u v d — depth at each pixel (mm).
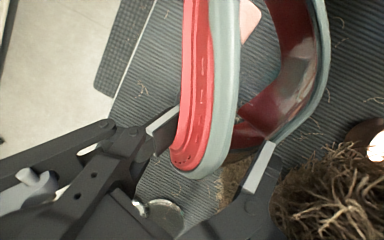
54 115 1283
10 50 1229
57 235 50
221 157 84
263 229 65
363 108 268
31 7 1154
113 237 58
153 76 299
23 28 1187
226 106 66
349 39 254
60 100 1254
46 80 1239
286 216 74
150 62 295
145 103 310
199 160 97
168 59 291
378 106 265
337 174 73
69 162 88
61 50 1183
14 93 1290
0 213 68
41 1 1138
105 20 1109
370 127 253
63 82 1225
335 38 255
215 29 57
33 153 81
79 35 1148
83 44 1156
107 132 94
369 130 249
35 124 1318
